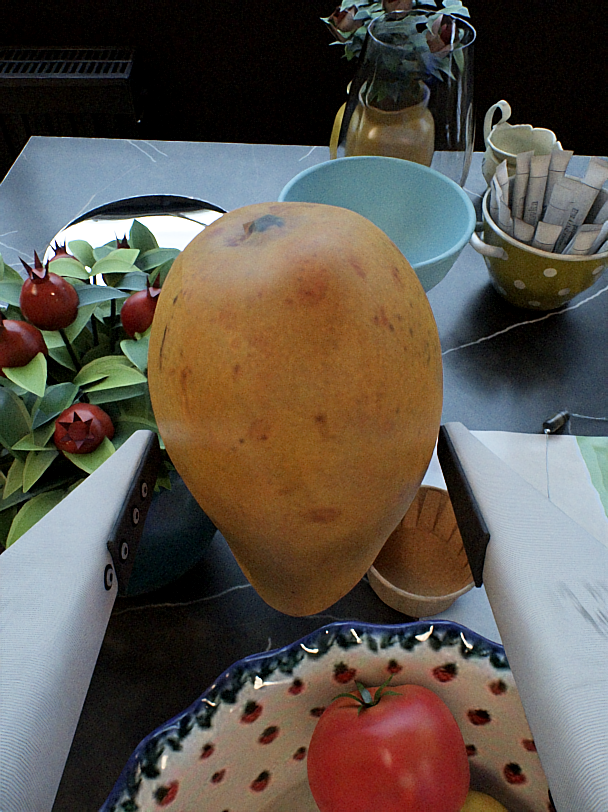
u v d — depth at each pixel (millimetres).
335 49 952
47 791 80
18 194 641
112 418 234
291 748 294
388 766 232
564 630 86
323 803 247
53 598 94
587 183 507
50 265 284
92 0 900
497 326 523
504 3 906
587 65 972
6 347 225
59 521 111
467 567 379
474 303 541
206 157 687
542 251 463
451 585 381
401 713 243
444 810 233
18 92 868
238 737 268
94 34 934
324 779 245
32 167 673
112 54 909
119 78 852
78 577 99
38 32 932
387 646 277
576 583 93
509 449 443
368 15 492
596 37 941
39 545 105
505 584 98
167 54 956
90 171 669
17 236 598
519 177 517
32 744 77
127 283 267
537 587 93
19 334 228
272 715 274
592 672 80
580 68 975
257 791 294
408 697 251
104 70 870
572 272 473
